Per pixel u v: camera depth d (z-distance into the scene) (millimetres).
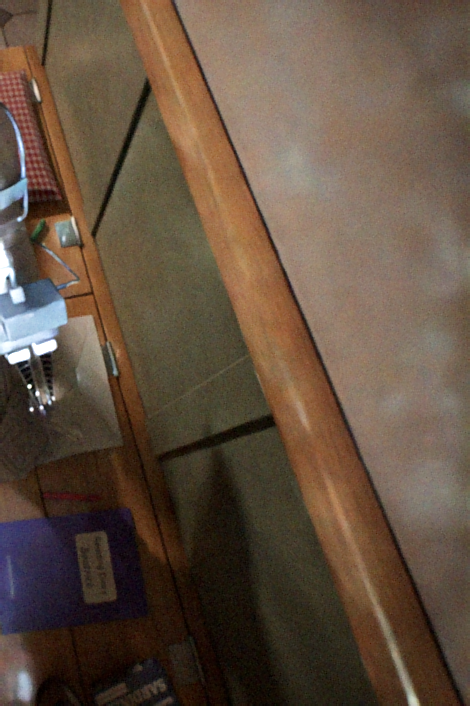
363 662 395
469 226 294
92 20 744
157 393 761
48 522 769
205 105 508
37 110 1016
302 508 461
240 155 494
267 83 439
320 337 432
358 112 354
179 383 676
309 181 411
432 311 327
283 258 460
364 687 423
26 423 796
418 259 330
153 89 562
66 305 887
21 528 766
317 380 422
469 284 300
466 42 278
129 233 754
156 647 725
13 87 991
